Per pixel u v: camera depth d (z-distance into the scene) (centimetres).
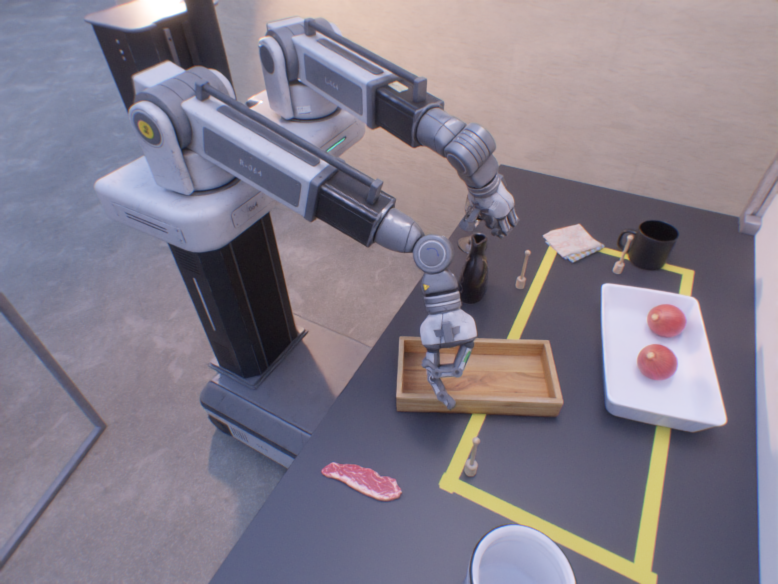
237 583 74.9
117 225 272.0
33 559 150.4
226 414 162.0
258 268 142.5
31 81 422.8
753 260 126.1
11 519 159.0
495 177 86.8
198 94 82.1
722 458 88.1
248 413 158.2
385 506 82.7
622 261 121.3
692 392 96.4
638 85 160.8
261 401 157.9
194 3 90.7
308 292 231.7
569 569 61.0
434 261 78.5
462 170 82.0
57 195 296.0
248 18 212.2
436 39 181.0
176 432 180.0
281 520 81.3
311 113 111.6
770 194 128.8
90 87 412.9
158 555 150.3
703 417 91.3
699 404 93.7
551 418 94.2
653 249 119.6
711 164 165.7
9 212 283.8
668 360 94.1
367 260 247.8
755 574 75.0
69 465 168.8
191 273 133.6
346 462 88.4
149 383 195.7
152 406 188.1
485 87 183.8
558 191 150.3
